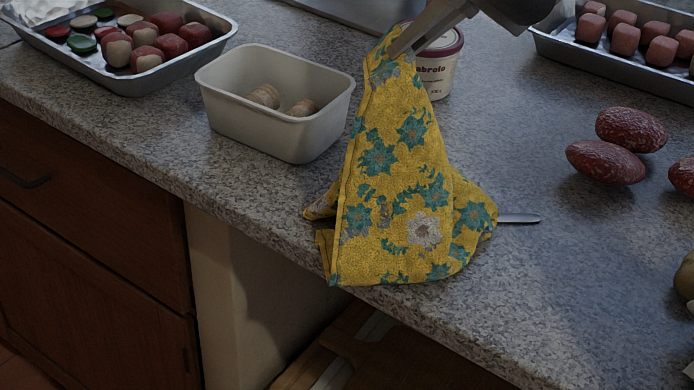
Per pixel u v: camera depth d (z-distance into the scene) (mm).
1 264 1423
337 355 1191
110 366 1343
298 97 930
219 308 1024
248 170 846
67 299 1308
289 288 1105
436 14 631
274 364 1166
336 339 1183
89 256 1167
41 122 1026
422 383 1124
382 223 702
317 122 821
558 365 648
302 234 766
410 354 1165
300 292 1139
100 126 902
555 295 713
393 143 681
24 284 1402
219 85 908
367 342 1181
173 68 959
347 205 699
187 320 1074
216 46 1003
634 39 1070
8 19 1010
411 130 679
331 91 898
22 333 1554
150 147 872
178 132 898
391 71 650
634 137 871
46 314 1410
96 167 994
